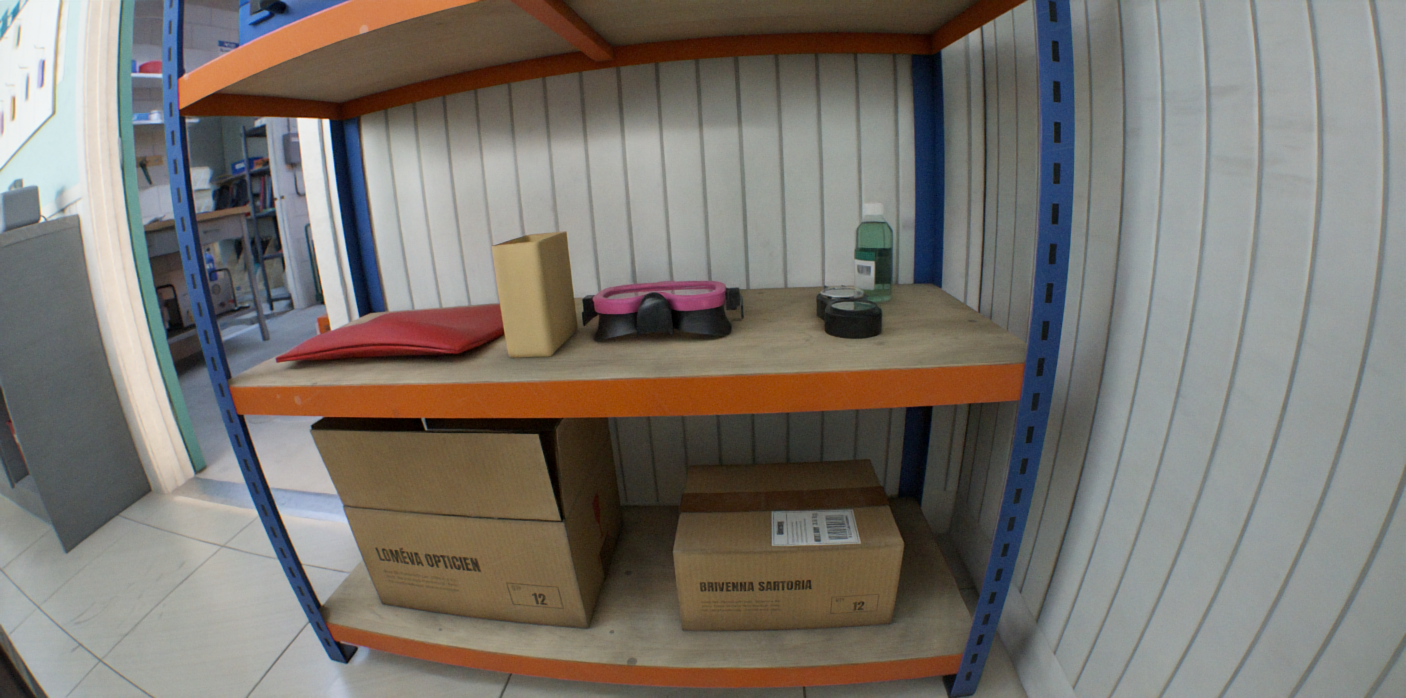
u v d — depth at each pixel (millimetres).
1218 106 304
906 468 971
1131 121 426
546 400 541
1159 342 422
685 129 819
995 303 807
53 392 858
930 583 757
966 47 743
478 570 705
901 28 710
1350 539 185
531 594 710
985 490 852
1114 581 475
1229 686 275
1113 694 439
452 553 699
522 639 702
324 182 868
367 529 702
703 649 681
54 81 793
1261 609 261
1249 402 304
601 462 853
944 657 623
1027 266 691
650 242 881
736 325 679
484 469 637
